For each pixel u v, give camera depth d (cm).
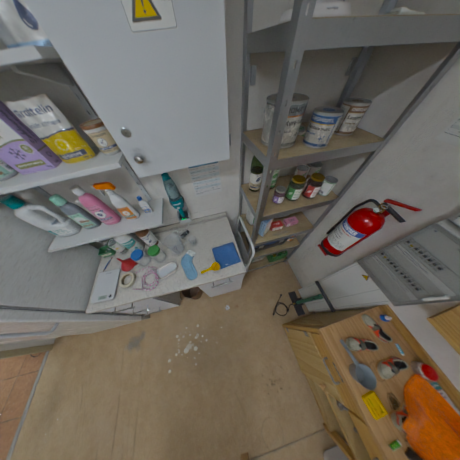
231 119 66.4
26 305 60.7
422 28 30.4
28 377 128.3
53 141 43.9
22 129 41.1
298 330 104.5
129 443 101.8
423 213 53.7
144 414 110.8
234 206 120.1
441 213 49.0
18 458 99.0
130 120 40.7
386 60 52.4
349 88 65.6
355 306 89.1
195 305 160.7
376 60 55.2
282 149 56.4
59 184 69.3
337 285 100.8
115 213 78.5
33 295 64.0
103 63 30.8
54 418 111.3
